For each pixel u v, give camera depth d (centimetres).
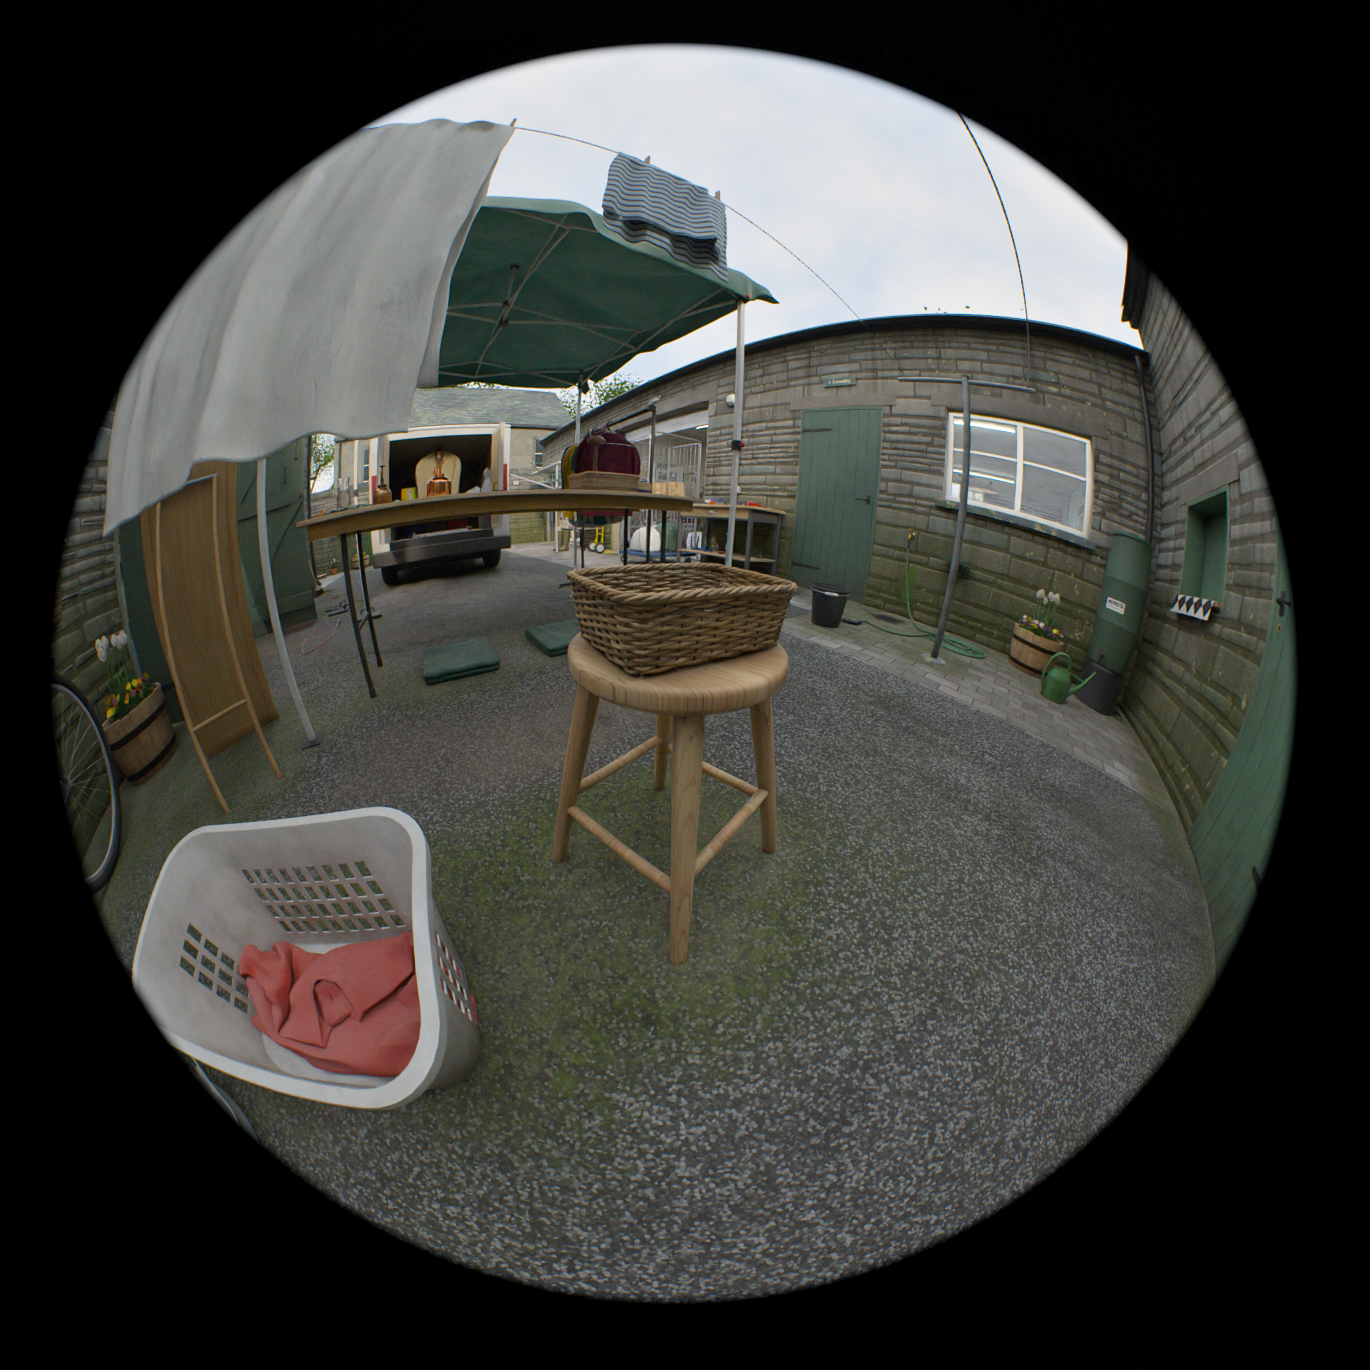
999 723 114.7
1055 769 81.4
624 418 216.7
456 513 106.7
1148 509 70.8
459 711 109.5
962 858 58.5
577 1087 24.3
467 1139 11.7
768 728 52.5
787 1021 34.6
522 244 77.0
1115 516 103.3
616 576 48.0
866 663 170.8
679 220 41.4
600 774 60.3
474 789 77.4
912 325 171.2
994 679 163.0
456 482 342.5
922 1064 21.7
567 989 38.9
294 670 126.1
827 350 253.0
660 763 76.9
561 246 81.4
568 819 57.0
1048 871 46.4
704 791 84.4
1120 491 91.7
